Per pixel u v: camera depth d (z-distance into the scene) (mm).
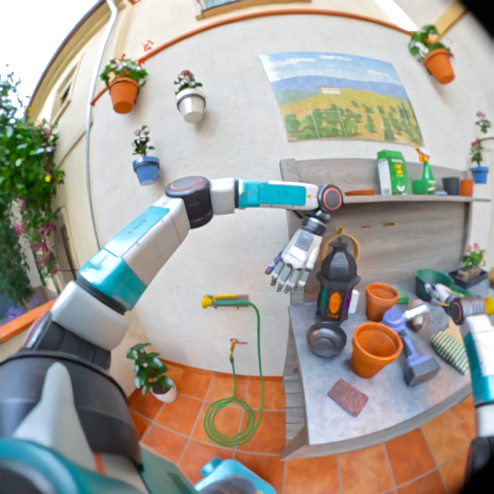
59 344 80
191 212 277
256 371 888
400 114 268
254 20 292
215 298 741
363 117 366
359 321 380
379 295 379
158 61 520
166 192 261
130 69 481
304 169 502
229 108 543
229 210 307
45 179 1008
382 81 235
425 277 317
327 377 249
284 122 497
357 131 402
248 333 811
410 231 389
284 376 738
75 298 106
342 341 315
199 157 645
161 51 488
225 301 721
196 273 801
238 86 495
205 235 733
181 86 460
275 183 275
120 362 787
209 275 781
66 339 89
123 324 142
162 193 742
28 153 683
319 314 467
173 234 232
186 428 564
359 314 411
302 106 448
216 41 409
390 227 430
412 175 324
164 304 936
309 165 492
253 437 474
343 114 399
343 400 169
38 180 882
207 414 673
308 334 386
